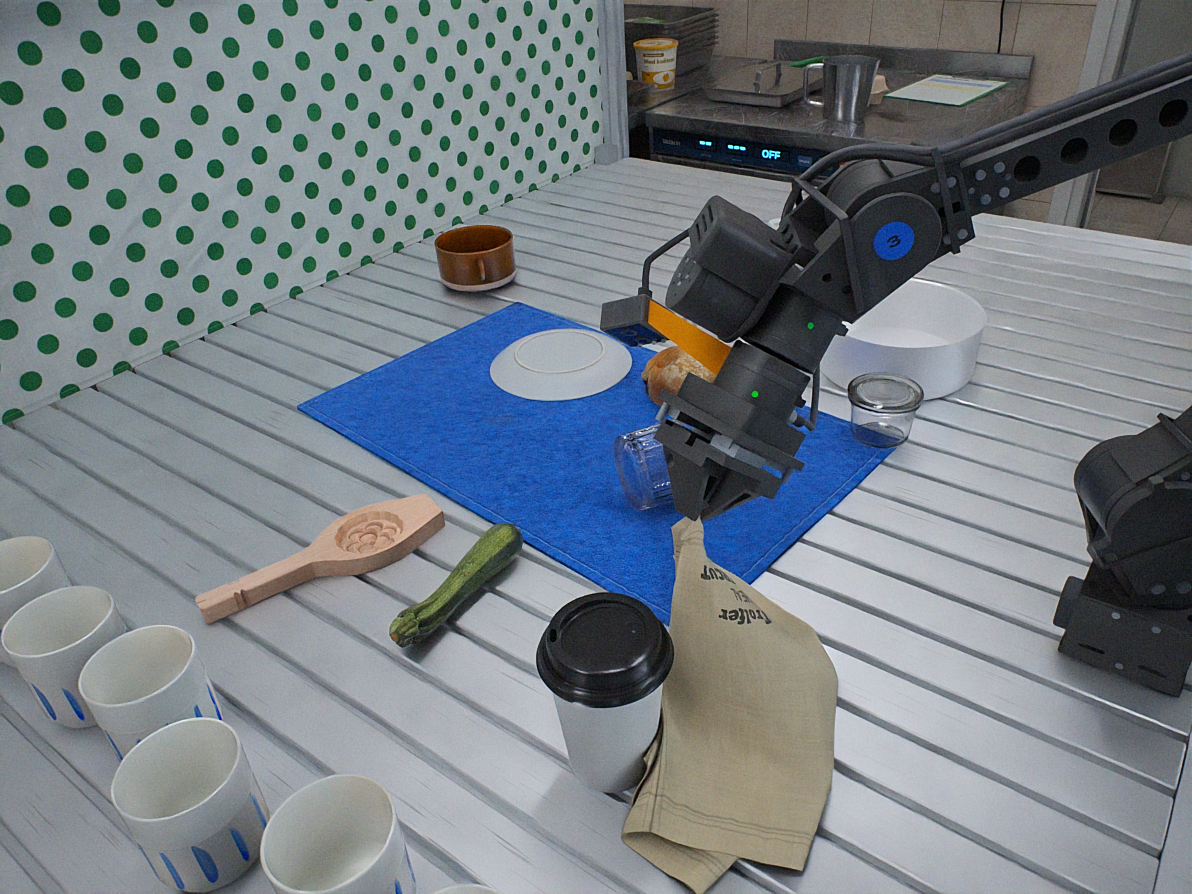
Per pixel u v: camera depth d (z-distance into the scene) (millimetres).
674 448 595
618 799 664
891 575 842
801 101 2445
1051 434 1013
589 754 629
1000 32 2513
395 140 1516
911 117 2252
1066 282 1345
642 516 918
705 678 640
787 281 544
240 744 598
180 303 1291
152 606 847
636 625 615
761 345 589
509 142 1740
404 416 1106
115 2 1108
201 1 1191
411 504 927
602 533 898
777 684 623
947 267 1414
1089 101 477
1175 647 680
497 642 786
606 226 1643
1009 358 1162
